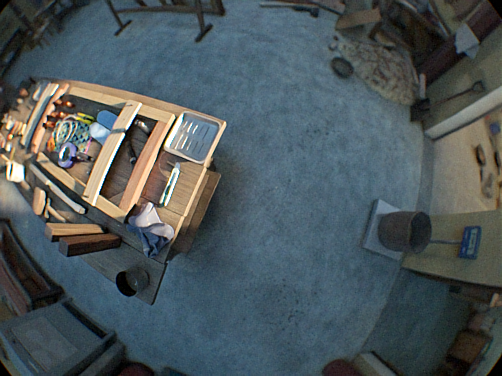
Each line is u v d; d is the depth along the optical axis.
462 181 1.594
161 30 1.718
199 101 1.573
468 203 1.556
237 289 1.365
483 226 0.651
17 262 1.090
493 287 0.421
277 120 1.570
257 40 1.709
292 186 1.493
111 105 0.709
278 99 1.601
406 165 1.568
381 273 1.410
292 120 1.575
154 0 1.847
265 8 1.819
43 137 0.721
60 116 0.695
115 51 1.666
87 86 0.772
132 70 1.617
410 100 1.626
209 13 1.776
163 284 1.345
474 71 0.737
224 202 1.457
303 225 1.453
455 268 0.797
